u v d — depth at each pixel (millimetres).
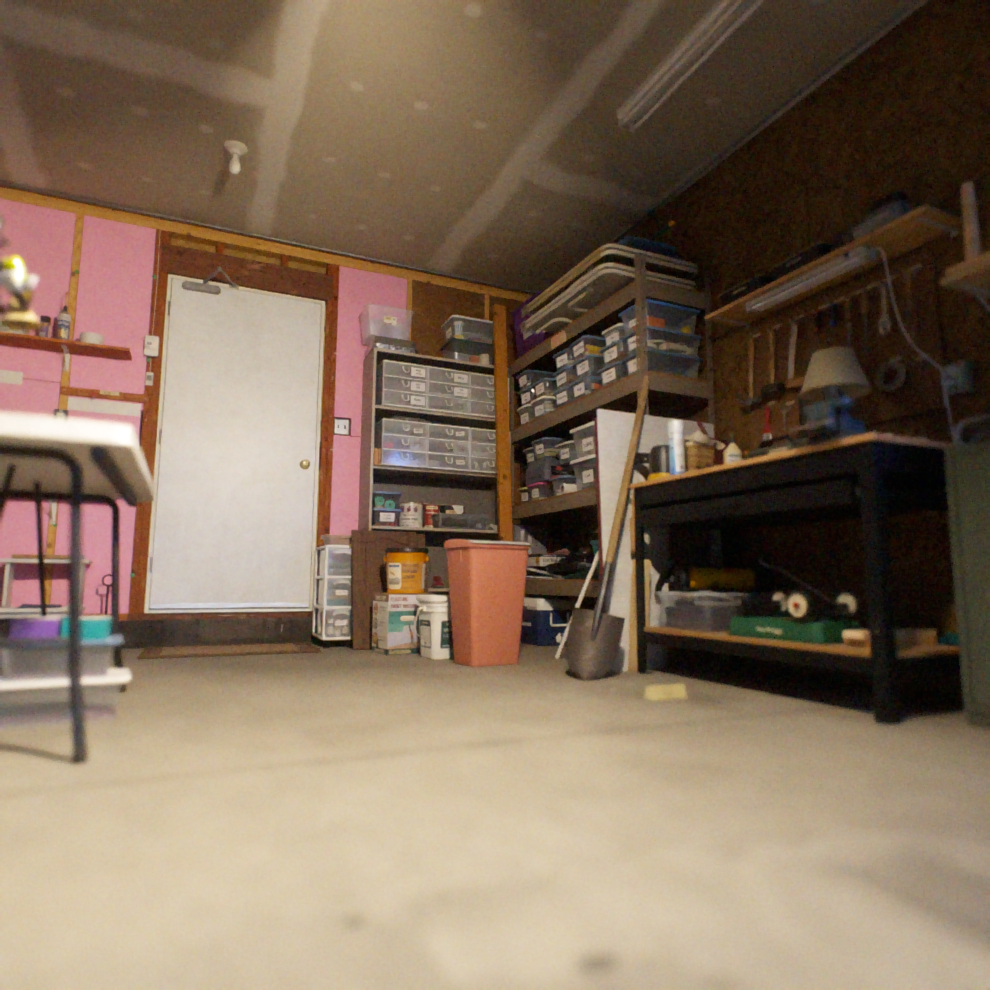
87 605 3801
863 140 2818
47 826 1088
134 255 4105
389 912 813
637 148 3492
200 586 4053
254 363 4330
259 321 4373
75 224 3988
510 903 837
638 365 3353
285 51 2863
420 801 1221
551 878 908
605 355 3725
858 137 2841
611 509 3122
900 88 2679
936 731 1821
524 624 4320
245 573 4167
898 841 1045
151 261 4142
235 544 4161
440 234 4372
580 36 2776
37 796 1237
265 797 1238
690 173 3703
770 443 3089
